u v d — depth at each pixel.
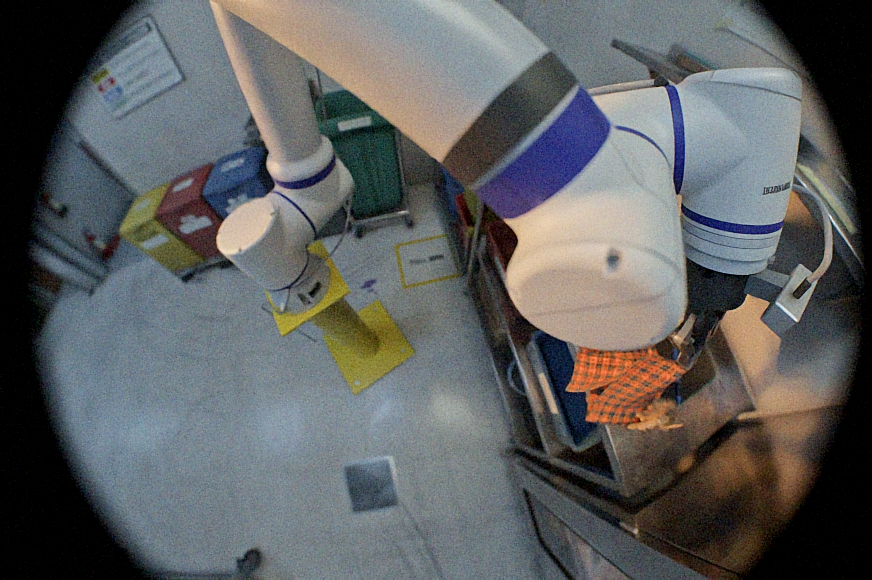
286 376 1.280
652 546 0.207
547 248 0.107
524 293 0.137
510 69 0.083
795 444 0.183
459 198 1.376
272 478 1.011
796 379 0.253
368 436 1.157
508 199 0.121
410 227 1.781
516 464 0.873
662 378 0.297
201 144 1.116
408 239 1.731
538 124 0.092
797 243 0.244
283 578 0.751
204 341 1.343
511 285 0.141
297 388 1.253
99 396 1.038
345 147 1.135
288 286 0.575
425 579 0.817
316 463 1.073
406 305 1.503
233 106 1.031
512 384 1.138
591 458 0.636
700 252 0.177
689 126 0.128
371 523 0.948
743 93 0.090
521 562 0.853
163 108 0.835
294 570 0.783
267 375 1.275
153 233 1.082
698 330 0.213
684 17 0.290
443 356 1.364
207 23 0.633
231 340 1.359
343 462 1.087
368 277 1.589
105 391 1.067
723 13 0.215
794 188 0.115
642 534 0.241
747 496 0.177
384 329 1.418
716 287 0.178
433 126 0.105
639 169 0.107
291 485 1.005
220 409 1.153
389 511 0.983
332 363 1.329
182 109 0.899
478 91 0.088
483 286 1.228
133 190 1.085
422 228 1.777
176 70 0.722
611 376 0.403
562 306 0.128
